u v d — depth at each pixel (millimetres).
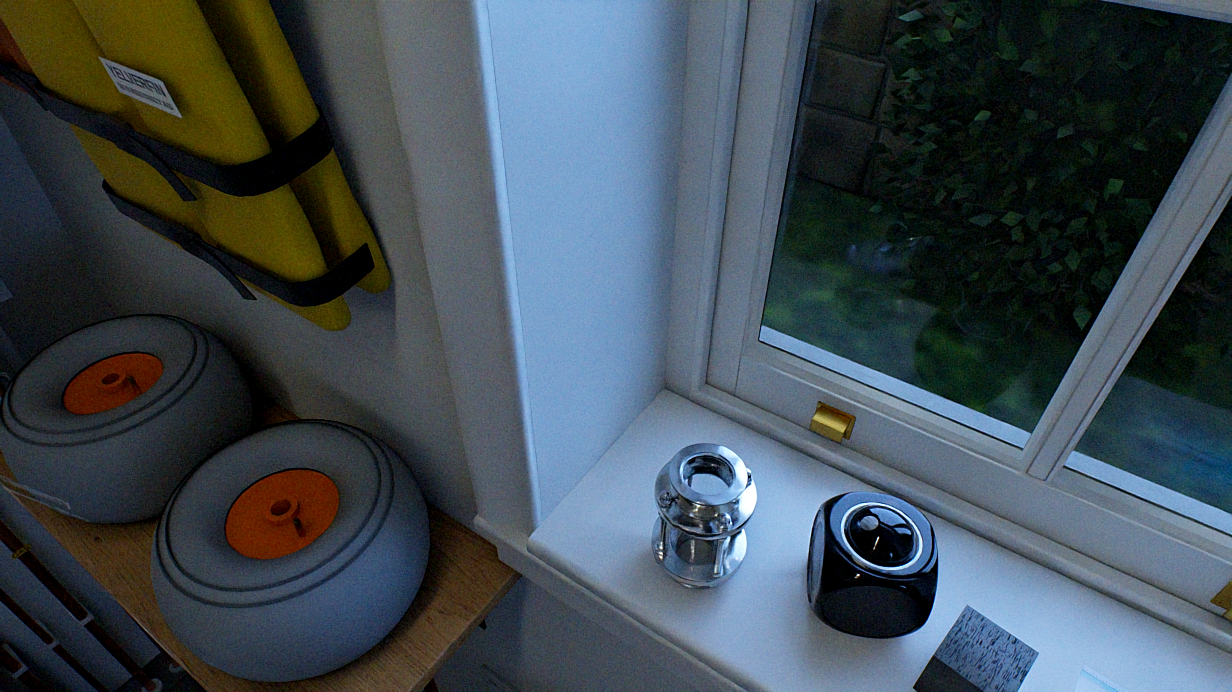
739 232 808
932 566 674
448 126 532
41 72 673
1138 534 729
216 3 527
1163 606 731
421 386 825
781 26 654
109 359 1003
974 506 823
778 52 669
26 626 1537
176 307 1185
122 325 1014
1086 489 750
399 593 800
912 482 849
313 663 757
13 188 1224
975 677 632
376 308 783
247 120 542
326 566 735
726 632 736
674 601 762
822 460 903
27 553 1395
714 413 962
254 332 1039
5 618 1492
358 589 751
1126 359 647
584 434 841
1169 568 730
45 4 580
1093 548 769
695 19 676
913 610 679
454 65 496
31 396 911
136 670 1719
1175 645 722
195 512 782
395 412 907
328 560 737
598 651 959
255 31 528
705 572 745
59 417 884
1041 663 710
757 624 743
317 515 811
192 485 805
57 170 1155
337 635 750
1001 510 812
